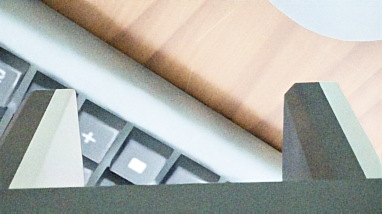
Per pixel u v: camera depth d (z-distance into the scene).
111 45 0.294
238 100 0.293
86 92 0.285
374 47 0.270
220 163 0.290
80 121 0.284
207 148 0.288
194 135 0.286
